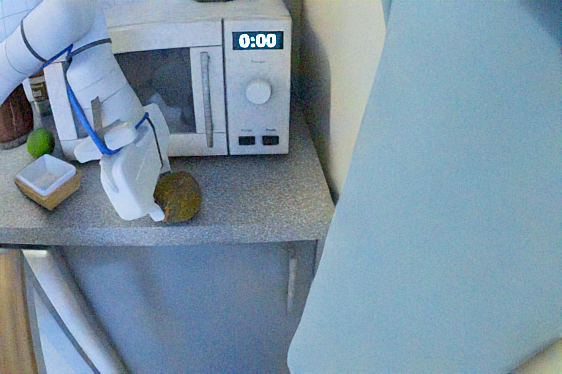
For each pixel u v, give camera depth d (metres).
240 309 0.771
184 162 0.724
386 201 0.150
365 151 0.159
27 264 0.485
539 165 0.114
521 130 0.112
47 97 0.899
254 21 0.578
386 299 0.165
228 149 0.764
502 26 0.101
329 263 0.200
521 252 0.126
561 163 0.109
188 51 0.607
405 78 0.131
